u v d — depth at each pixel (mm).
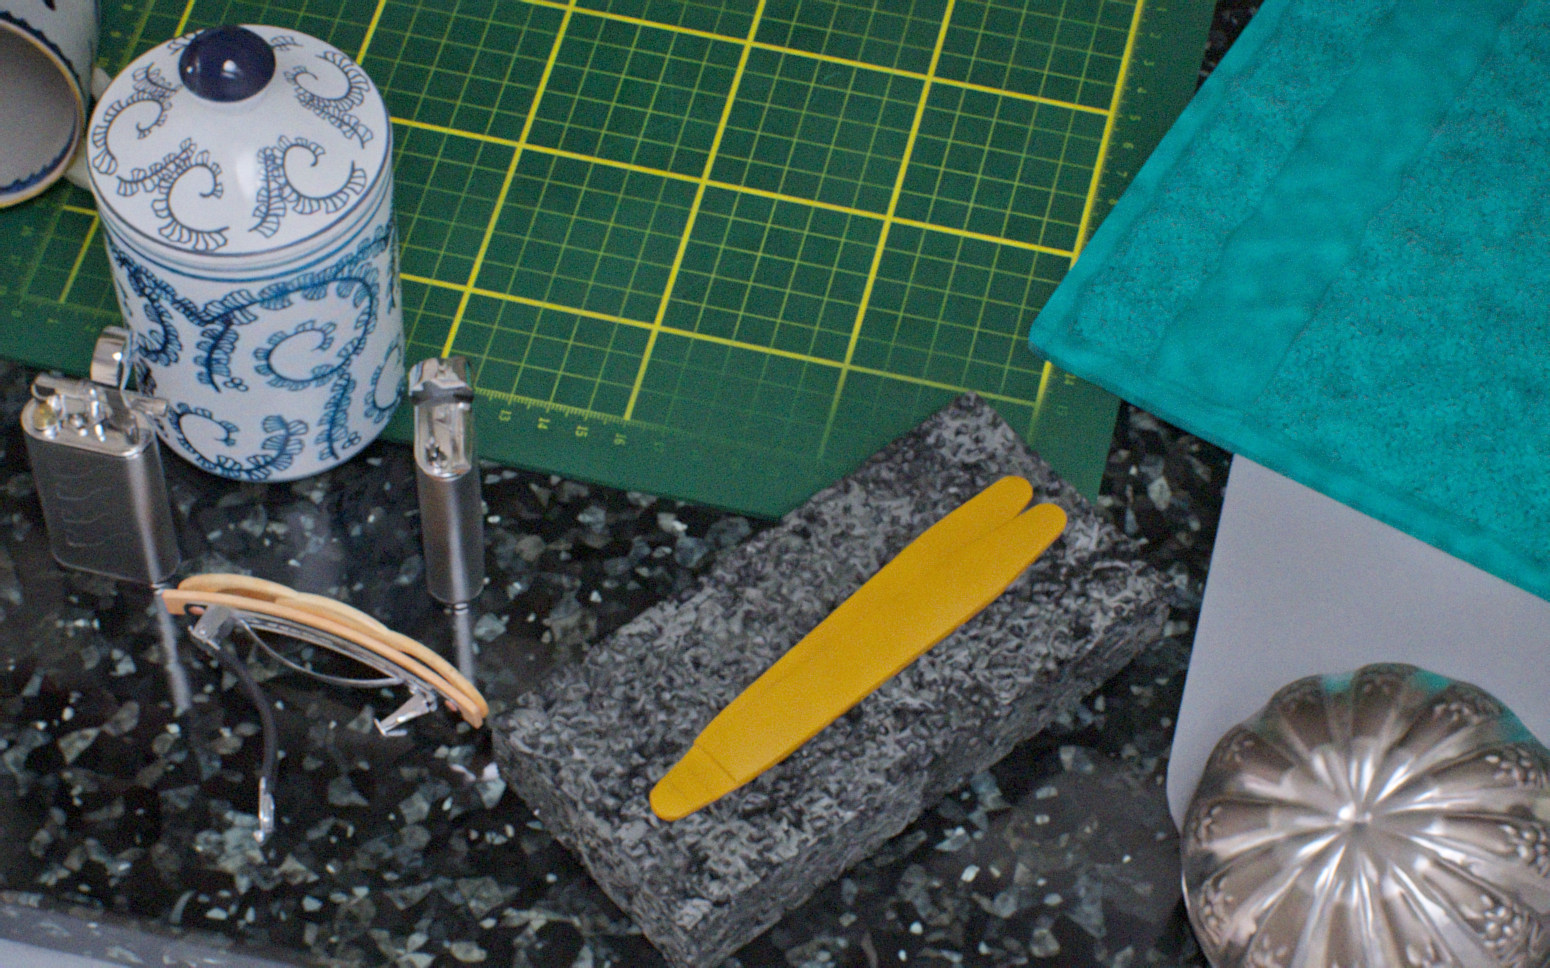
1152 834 945
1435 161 1056
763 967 922
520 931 926
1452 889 862
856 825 918
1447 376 1016
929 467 968
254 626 962
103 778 947
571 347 1019
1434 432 1006
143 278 930
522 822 943
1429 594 984
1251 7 1093
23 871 932
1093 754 957
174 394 968
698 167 1053
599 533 990
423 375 901
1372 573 987
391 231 950
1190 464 1006
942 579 942
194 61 901
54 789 945
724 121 1063
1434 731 876
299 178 916
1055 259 1039
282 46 941
